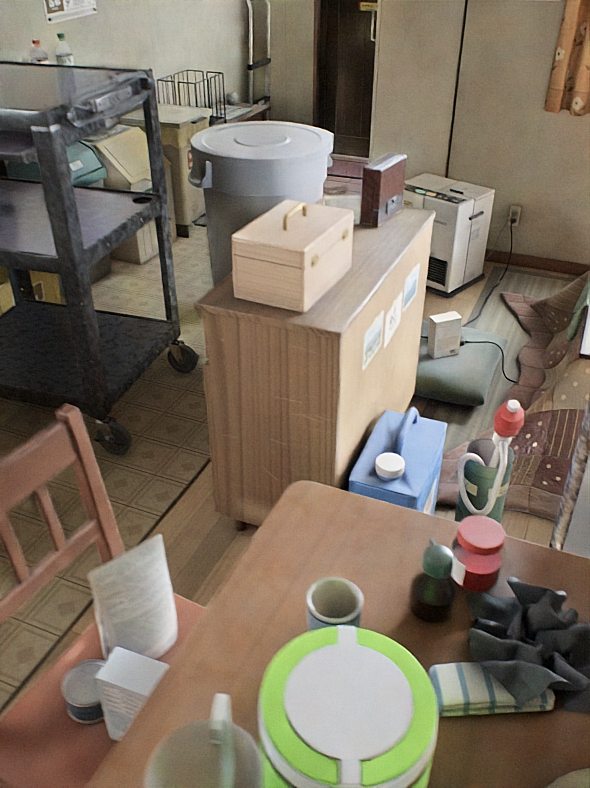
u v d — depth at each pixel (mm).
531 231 3482
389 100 3444
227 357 1711
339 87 4926
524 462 2248
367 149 5063
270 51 4904
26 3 3081
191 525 2083
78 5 3363
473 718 833
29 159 1814
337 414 1671
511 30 3081
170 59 4125
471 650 875
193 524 2086
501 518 2109
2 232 2149
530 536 2049
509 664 837
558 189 3336
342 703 667
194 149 2810
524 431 2220
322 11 4684
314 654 711
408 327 2188
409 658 709
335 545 1058
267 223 1661
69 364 2441
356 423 1855
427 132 3452
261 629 935
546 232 3457
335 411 1667
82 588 1890
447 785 769
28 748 1083
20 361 2457
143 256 3599
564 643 897
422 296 2280
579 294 2850
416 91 3375
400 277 1948
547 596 902
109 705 1041
